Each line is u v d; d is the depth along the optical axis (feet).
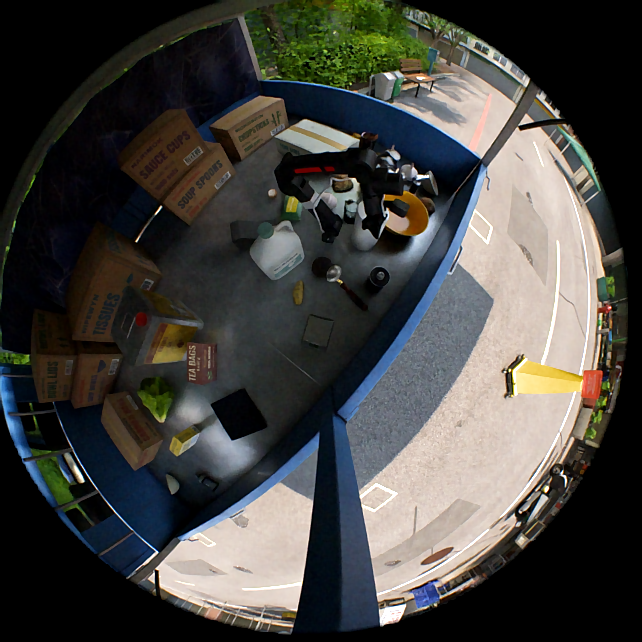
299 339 2.678
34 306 1.140
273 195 2.935
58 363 1.332
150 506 1.702
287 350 2.673
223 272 2.910
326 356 2.618
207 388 2.703
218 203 3.117
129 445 2.030
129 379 2.866
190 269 2.984
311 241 2.842
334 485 0.629
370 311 2.640
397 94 6.507
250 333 2.748
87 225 1.903
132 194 2.584
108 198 2.081
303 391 2.583
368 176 1.284
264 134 3.022
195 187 2.624
